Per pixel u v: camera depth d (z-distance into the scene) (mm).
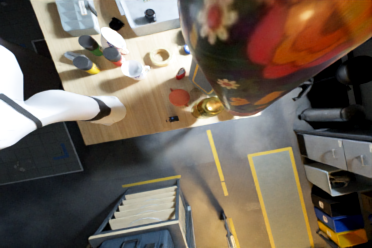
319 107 1252
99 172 1374
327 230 1389
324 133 1082
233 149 1390
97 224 1424
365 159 868
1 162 1339
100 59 462
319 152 1166
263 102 86
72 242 1434
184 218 1214
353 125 1215
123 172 1381
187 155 1383
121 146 1356
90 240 798
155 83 475
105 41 385
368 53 1091
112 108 403
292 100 1361
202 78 299
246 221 1467
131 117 483
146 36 460
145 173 1388
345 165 995
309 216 1482
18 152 1334
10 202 1377
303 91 1356
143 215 963
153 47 464
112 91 473
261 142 1392
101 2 446
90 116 324
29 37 1242
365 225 1288
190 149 1378
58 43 454
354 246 1531
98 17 450
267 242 1497
